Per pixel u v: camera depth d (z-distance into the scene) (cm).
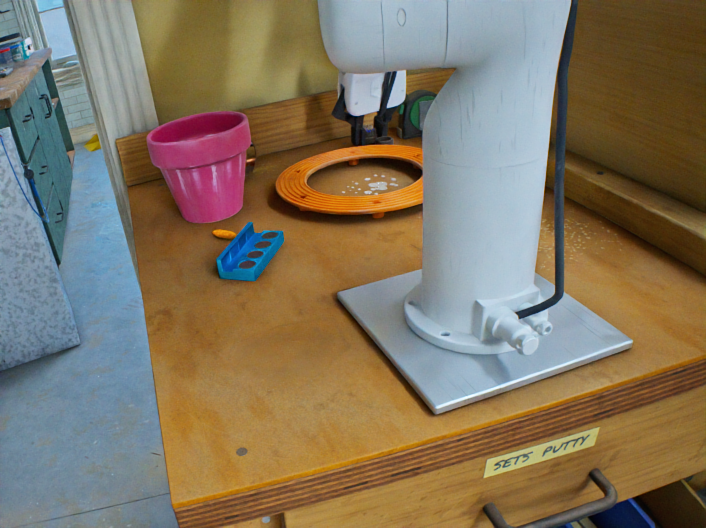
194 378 53.4
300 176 84.9
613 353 43.8
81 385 208.0
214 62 97.4
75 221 347.5
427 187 44.5
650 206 54.9
